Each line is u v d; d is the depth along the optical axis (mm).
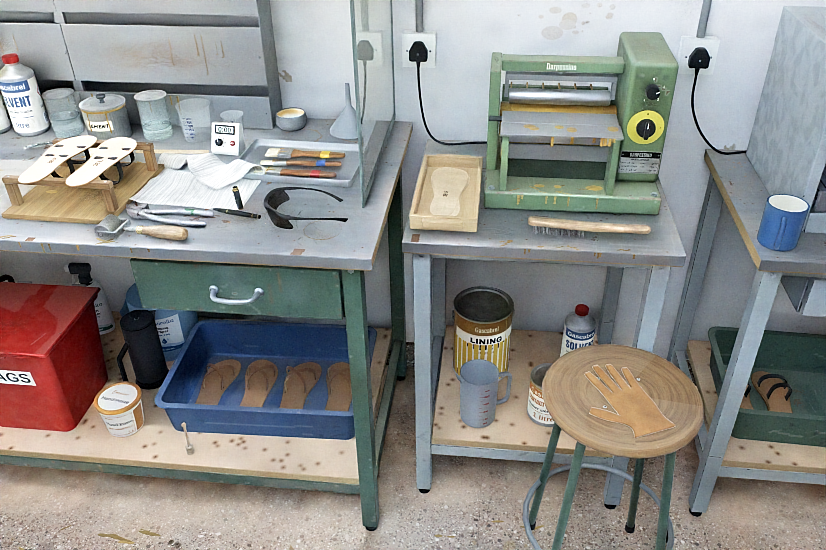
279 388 2160
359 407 1728
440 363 2428
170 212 1604
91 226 1575
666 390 1536
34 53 1949
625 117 1634
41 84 2110
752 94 1902
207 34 1866
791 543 1940
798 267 1524
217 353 2289
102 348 2154
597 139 1593
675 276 2233
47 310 1978
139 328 2053
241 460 1941
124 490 2114
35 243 1529
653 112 1615
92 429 2041
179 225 1568
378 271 2349
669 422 1451
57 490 2117
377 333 2376
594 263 1606
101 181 1571
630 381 1550
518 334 2330
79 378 2031
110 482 2139
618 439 1425
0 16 2010
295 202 1652
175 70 1930
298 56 1985
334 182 1702
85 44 1919
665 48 1637
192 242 1515
